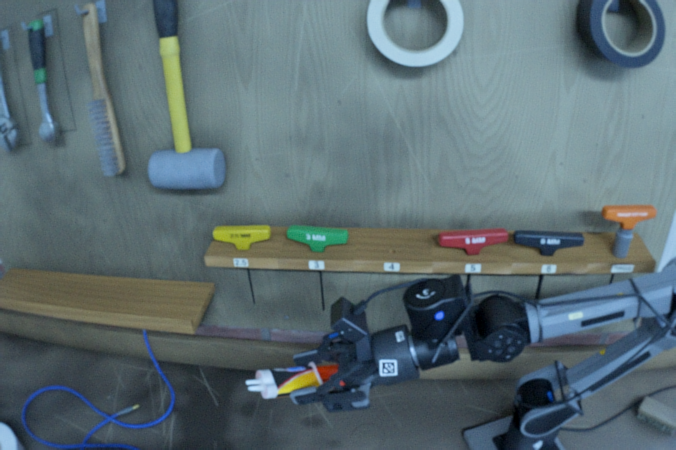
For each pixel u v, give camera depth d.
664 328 0.530
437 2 0.573
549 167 0.669
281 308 0.855
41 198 0.794
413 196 0.718
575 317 0.562
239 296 0.852
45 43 0.640
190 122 0.693
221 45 0.630
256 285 0.834
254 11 0.602
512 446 0.711
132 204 0.777
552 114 0.629
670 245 0.744
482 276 0.777
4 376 0.914
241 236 0.700
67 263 0.866
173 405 0.885
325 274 0.806
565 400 0.613
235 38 0.623
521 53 0.592
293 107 0.667
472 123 0.651
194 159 0.655
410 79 0.630
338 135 0.682
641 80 0.581
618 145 0.636
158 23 0.574
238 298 0.854
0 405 0.835
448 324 0.586
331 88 0.648
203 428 0.839
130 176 0.750
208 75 0.654
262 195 0.743
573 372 0.648
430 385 0.913
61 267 0.874
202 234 0.792
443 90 0.632
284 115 0.674
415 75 0.626
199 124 0.693
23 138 0.732
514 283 0.777
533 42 0.582
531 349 0.879
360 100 0.652
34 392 0.884
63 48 0.644
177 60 0.606
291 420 0.856
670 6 0.515
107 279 0.858
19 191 0.792
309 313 0.854
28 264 0.885
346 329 0.590
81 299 0.806
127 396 0.899
